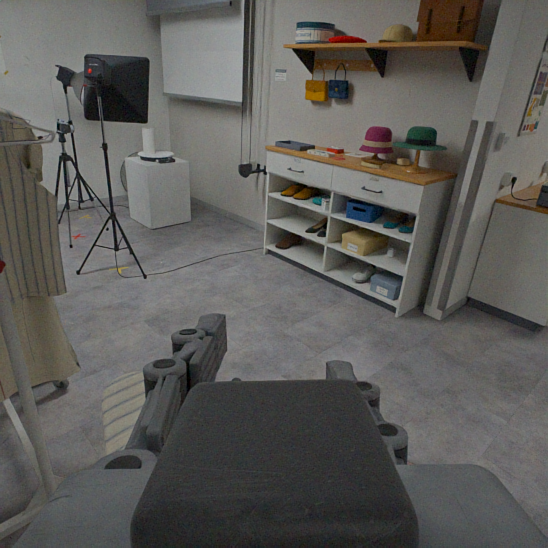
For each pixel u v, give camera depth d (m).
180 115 4.679
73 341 2.330
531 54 2.227
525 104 2.423
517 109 2.367
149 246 3.643
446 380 2.190
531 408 2.030
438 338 2.551
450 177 2.527
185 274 3.176
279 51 3.387
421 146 2.419
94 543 0.066
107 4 4.028
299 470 0.050
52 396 1.936
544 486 1.631
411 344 2.477
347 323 2.654
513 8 2.015
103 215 4.342
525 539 0.065
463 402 2.043
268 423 0.061
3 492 1.492
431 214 2.548
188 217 4.248
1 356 1.410
